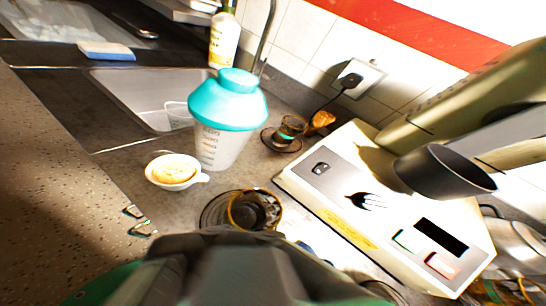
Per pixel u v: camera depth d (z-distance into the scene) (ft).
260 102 0.574
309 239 0.857
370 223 0.777
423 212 0.778
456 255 0.718
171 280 0.205
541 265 0.907
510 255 0.948
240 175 1.002
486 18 0.916
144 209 0.713
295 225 0.887
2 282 2.000
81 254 2.373
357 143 1.026
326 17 1.327
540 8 0.815
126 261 2.471
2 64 4.289
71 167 3.120
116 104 1.081
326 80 1.592
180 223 0.719
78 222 2.605
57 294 2.067
